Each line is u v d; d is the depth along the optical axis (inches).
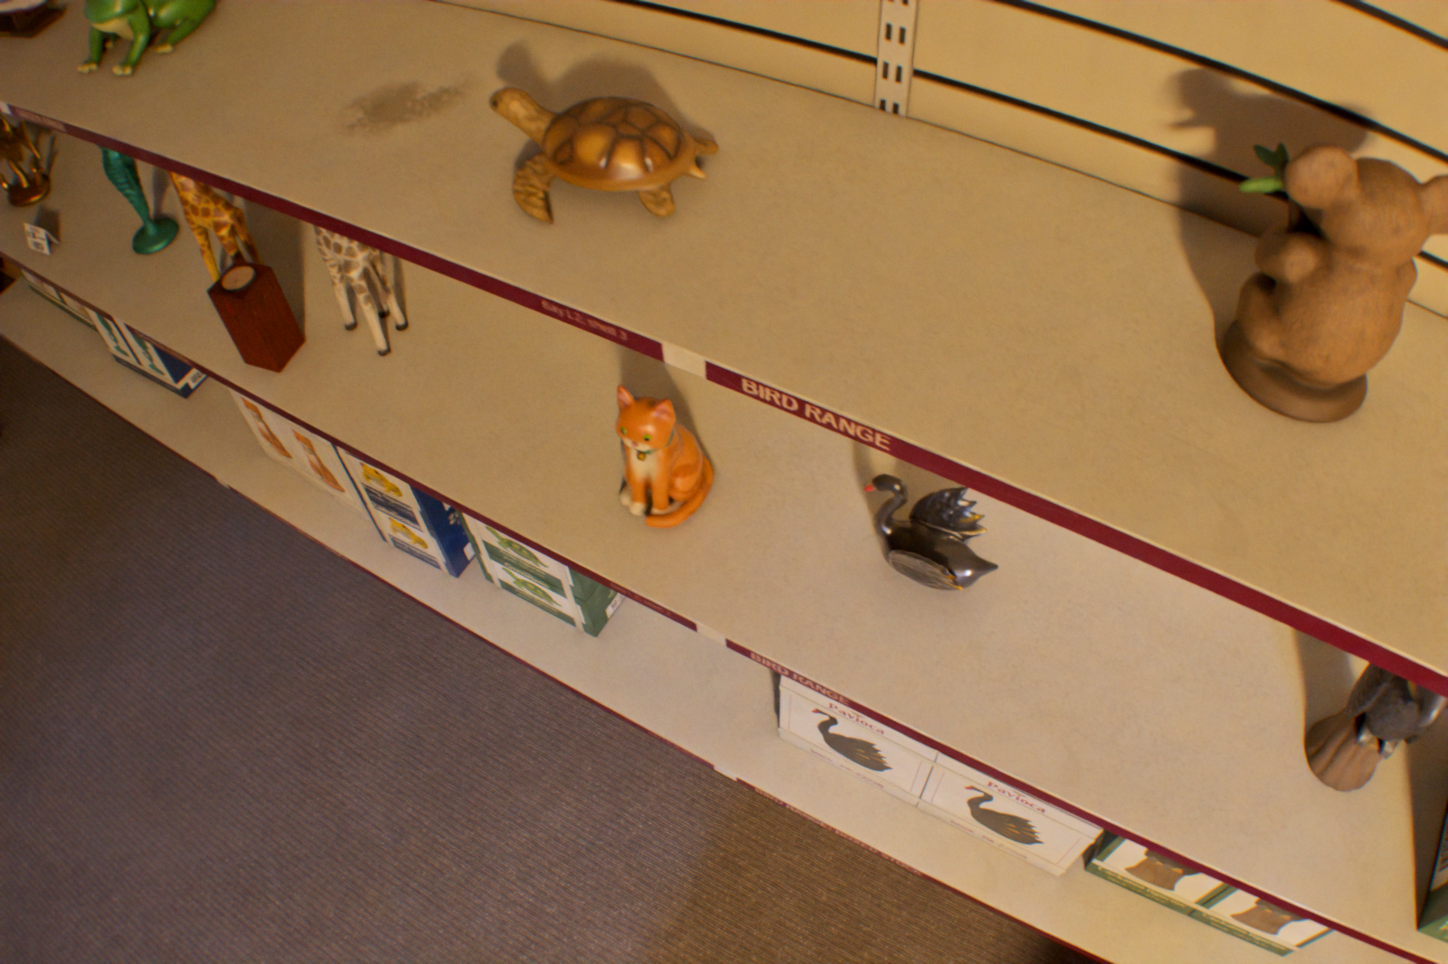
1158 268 25.10
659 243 26.05
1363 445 21.47
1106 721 32.29
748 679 48.80
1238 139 24.32
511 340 43.59
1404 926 27.12
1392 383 22.61
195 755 65.30
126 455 81.99
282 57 33.63
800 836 61.59
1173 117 24.93
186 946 57.15
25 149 57.60
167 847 61.20
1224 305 24.26
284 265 47.52
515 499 38.46
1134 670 33.34
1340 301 19.38
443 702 67.67
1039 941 56.92
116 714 67.13
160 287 47.19
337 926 58.40
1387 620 18.74
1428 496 20.55
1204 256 25.39
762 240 26.00
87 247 49.86
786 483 38.52
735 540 37.06
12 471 81.52
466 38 33.34
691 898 59.45
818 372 23.16
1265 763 31.01
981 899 42.02
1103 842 40.88
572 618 50.03
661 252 25.83
